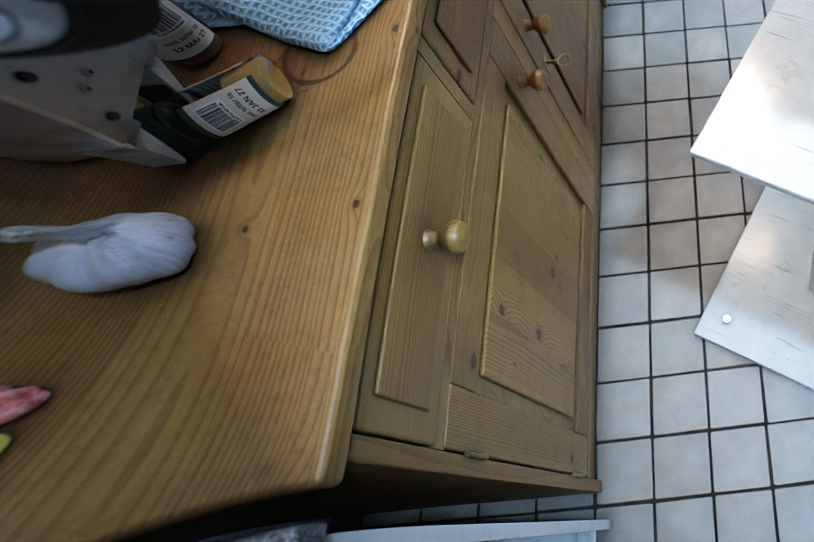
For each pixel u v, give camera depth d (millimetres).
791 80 732
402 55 570
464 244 617
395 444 532
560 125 1147
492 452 722
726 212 1422
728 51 1639
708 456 1189
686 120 1541
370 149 521
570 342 1078
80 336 456
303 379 434
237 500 404
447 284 660
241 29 587
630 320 1313
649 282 1351
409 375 559
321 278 469
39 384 443
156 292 468
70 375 444
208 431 421
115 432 426
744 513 1143
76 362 448
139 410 430
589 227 1275
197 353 445
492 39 860
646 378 1259
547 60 1102
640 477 1175
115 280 442
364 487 666
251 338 449
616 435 1210
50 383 443
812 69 738
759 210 1409
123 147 454
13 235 413
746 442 1199
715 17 1693
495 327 777
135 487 411
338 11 574
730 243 1387
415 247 596
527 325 886
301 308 458
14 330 461
